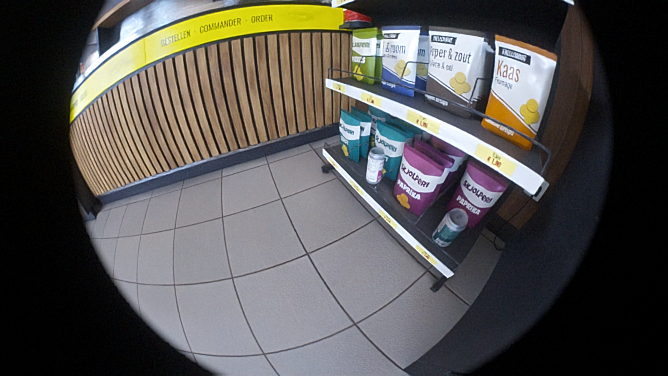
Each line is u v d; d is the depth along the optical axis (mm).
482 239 442
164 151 559
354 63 585
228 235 497
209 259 378
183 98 552
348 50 949
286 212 643
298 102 914
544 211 199
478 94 337
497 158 196
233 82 691
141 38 278
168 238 373
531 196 291
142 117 422
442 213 445
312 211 656
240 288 320
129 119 363
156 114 487
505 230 392
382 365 113
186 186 681
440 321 214
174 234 406
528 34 203
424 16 499
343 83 570
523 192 338
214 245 439
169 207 520
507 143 218
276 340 184
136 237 262
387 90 492
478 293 250
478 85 301
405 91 442
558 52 127
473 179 353
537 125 163
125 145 367
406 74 411
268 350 141
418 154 419
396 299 324
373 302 325
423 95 463
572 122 146
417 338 181
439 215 441
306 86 898
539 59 125
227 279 334
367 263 454
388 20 654
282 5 626
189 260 337
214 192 687
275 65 757
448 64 297
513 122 203
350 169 661
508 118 212
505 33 272
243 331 179
